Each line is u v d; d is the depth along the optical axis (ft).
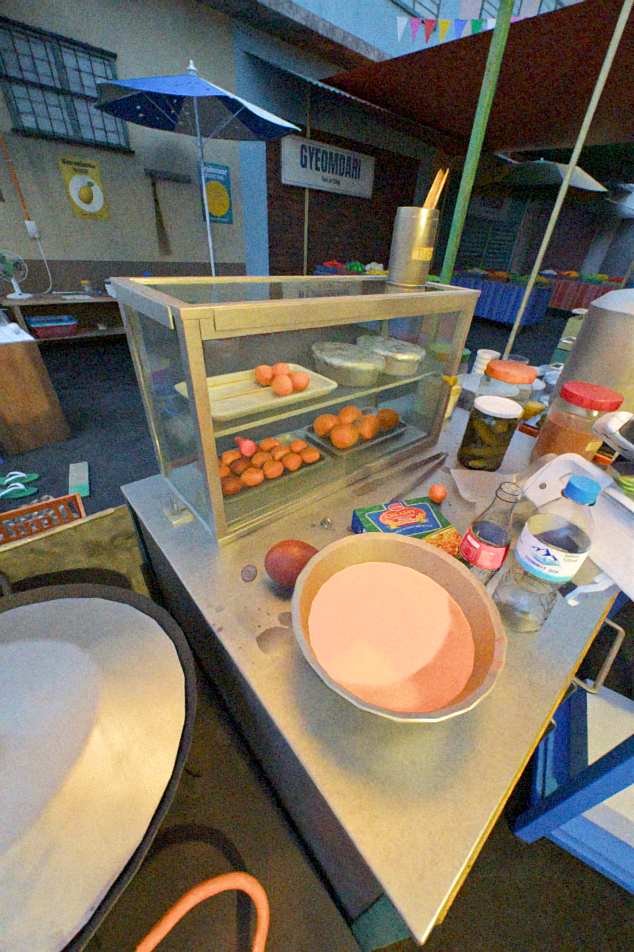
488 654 1.057
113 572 2.042
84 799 0.980
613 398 2.115
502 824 3.051
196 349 1.145
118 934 1.257
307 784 1.129
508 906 2.674
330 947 1.267
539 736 1.227
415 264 1.970
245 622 1.347
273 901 1.344
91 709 1.135
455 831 0.911
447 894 0.823
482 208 24.445
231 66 12.474
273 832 1.497
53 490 6.215
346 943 1.277
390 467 2.329
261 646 1.275
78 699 1.153
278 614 1.385
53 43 9.721
